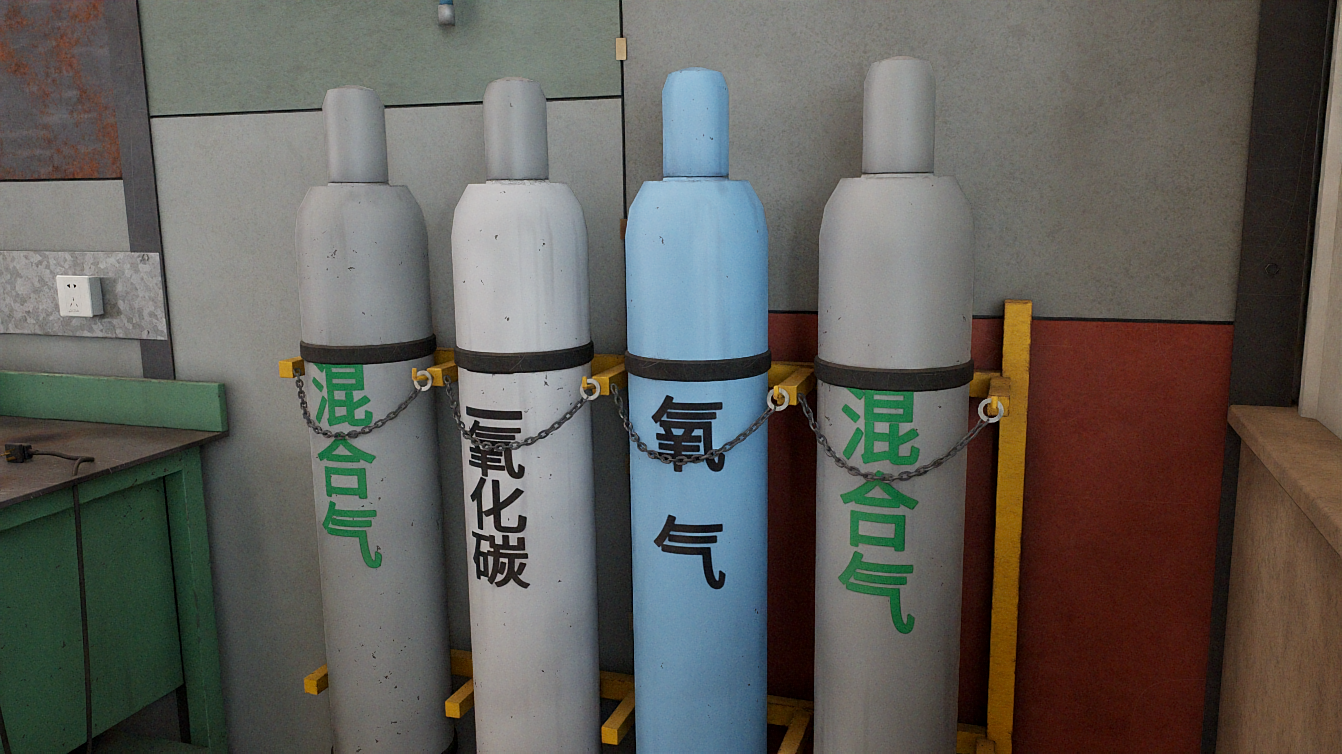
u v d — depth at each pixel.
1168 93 1.503
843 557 1.508
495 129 1.621
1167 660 1.637
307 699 2.218
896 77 1.416
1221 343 1.536
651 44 1.736
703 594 1.582
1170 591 1.618
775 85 1.681
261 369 2.109
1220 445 1.560
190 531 2.103
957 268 1.422
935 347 1.424
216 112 2.038
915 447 1.442
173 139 2.082
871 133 1.451
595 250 1.831
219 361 2.140
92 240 2.194
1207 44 1.478
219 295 2.111
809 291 1.721
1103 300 1.578
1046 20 1.538
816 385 1.695
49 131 2.180
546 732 1.730
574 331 1.656
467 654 2.026
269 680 2.243
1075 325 1.597
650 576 1.613
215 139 2.050
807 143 1.681
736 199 1.511
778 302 1.741
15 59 2.176
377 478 1.755
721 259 1.499
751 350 1.550
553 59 1.796
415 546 1.807
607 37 1.758
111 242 2.178
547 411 1.642
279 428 2.120
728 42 1.694
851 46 1.633
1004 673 1.671
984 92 1.582
